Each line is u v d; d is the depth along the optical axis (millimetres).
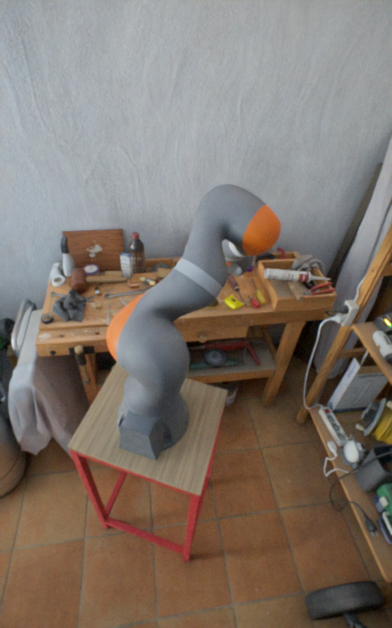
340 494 1800
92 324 1482
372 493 1608
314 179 1711
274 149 1587
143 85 1342
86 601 1453
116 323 889
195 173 1612
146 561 1560
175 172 1596
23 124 1377
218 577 1526
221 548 1606
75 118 1388
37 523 1656
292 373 2375
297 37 1308
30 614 1420
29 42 1214
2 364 1842
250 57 1332
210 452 1062
